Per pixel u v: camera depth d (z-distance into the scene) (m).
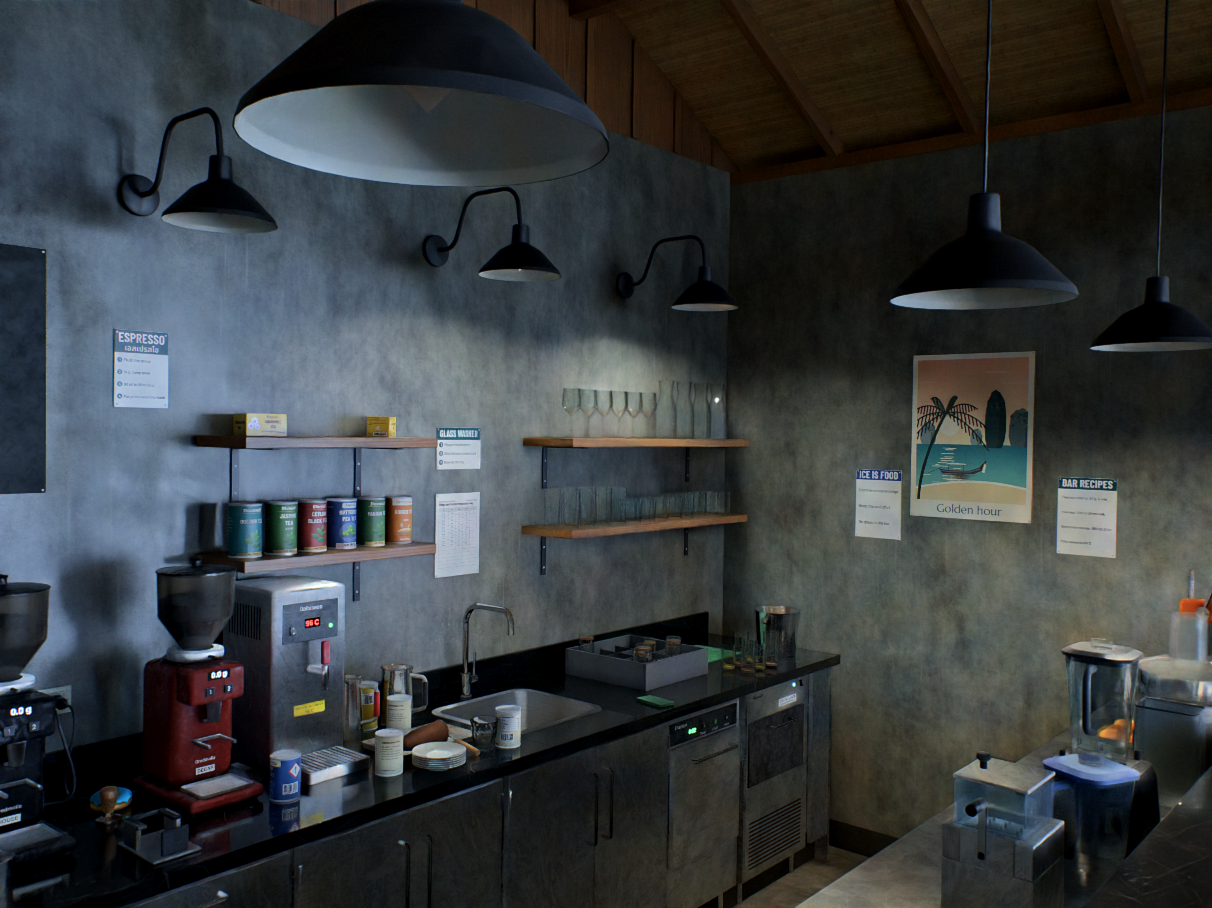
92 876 2.241
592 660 4.029
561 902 3.253
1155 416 3.912
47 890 2.174
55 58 2.727
